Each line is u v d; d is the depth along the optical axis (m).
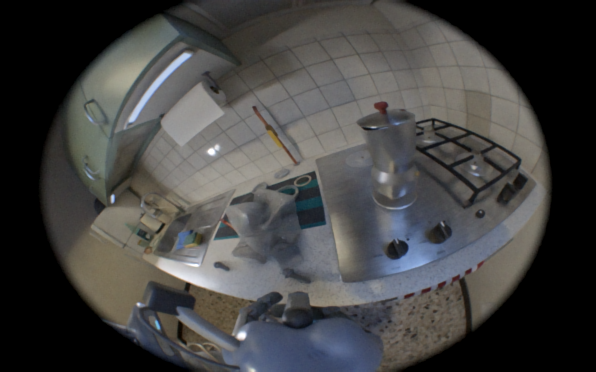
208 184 0.725
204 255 0.360
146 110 0.217
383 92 0.356
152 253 0.562
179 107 0.276
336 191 0.349
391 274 0.142
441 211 0.170
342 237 0.240
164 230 0.761
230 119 0.458
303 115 0.457
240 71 0.312
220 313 0.717
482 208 0.113
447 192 0.186
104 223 0.427
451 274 0.085
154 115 0.282
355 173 0.370
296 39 0.219
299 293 0.093
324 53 0.262
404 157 0.153
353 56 0.259
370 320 0.397
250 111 0.439
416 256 0.143
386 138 0.138
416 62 0.210
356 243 0.217
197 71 0.205
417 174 0.171
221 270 0.286
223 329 0.526
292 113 0.450
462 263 0.085
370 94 0.371
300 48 0.250
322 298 0.157
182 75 0.182
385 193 0.219
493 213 0.089
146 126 0.324
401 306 0.392
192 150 0.553
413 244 0.161
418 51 0.147
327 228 0.279
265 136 0.522
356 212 0.271
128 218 0.664
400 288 0.118
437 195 0.197
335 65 0.298
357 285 0.156
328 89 0.374
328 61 0.288
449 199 0.174
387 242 0.190
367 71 0.300
